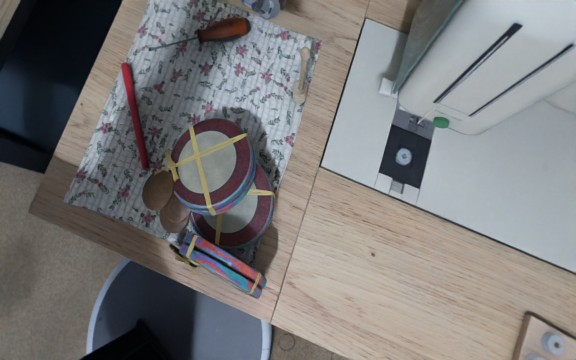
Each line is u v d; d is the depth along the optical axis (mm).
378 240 429
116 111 456
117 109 456
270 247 427
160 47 457
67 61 732
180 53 471
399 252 427
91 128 452
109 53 471
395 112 459
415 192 440
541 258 428
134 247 426
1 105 714
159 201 360
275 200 437
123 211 433
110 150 447
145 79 464
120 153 446
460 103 298
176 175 363
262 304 415
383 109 460
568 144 453
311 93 463
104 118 454
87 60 733
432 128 456
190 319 891
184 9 483
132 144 448
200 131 391
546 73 227
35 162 508
